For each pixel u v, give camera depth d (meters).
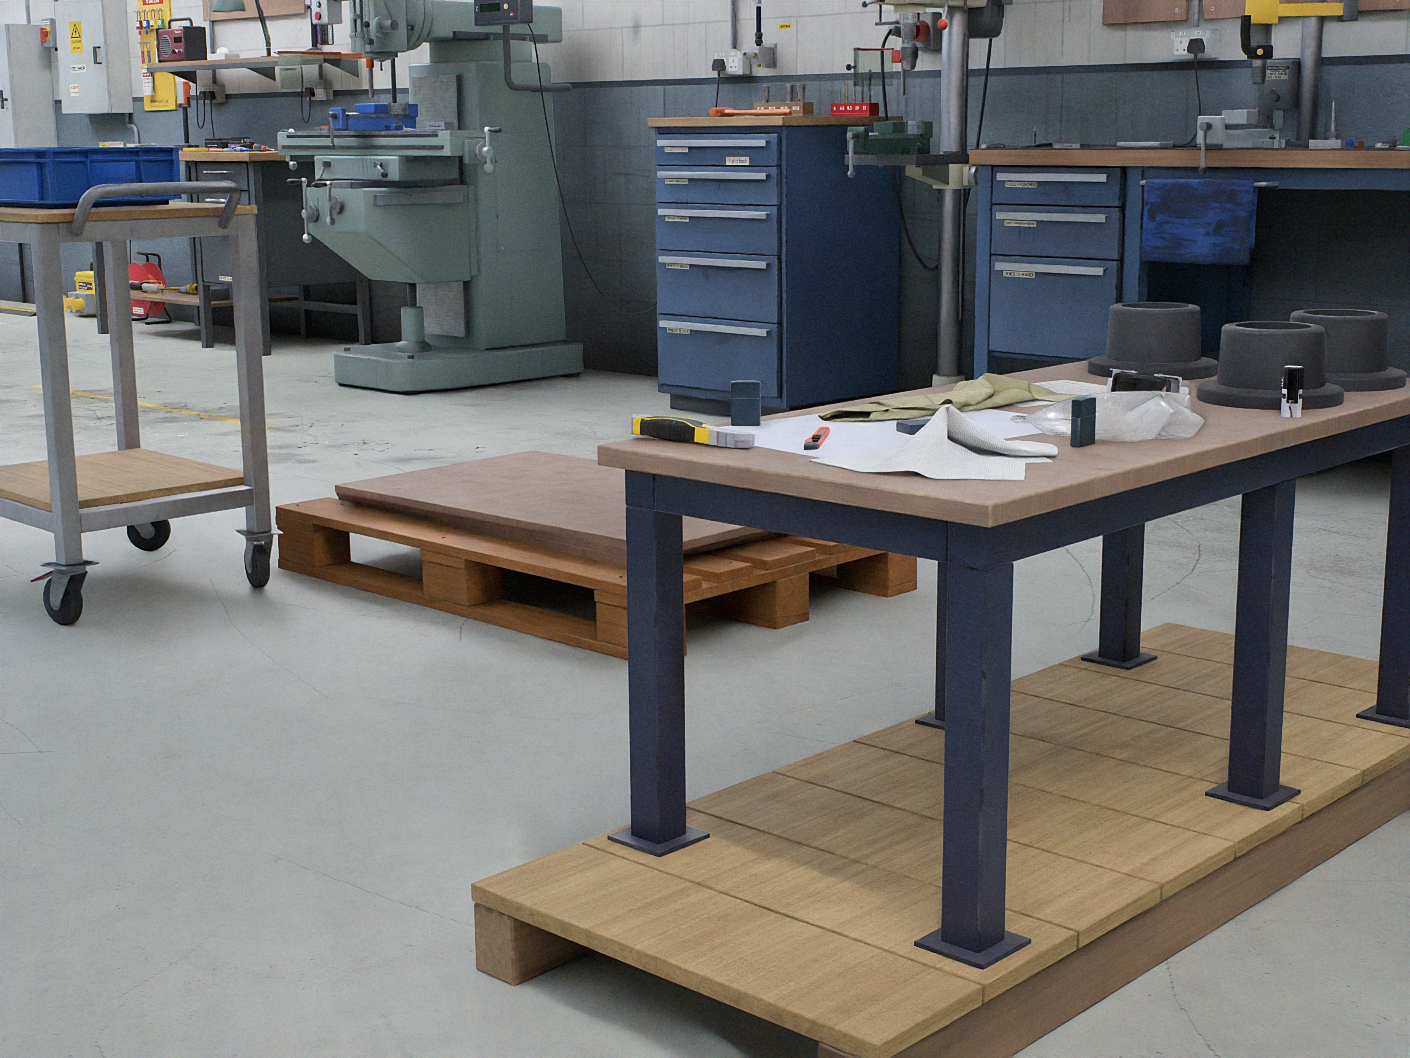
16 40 10.374
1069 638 3.677
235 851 2.627
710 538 3.694
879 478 2.026
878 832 2.381
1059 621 3.804
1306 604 3.920
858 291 6.488
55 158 3.832
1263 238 5.704
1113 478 2.050
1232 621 3.792
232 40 9.288
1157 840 2.346
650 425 2.278
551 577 3.666
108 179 3.923
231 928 2.374
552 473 4.365
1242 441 2.255
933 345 6.617
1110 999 2.160
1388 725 2.784
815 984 1.960
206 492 4.000
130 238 3.781
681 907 2.157
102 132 10.269
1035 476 2.029
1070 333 5.424
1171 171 5.146
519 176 7.398
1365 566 4.250
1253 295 5.754
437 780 2.907
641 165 7.473
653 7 7.300
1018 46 6.195
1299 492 5.106
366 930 2.364
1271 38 5.121
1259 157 4.921
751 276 6.294
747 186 6.246
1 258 11.290
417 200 7.072
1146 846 2.326
